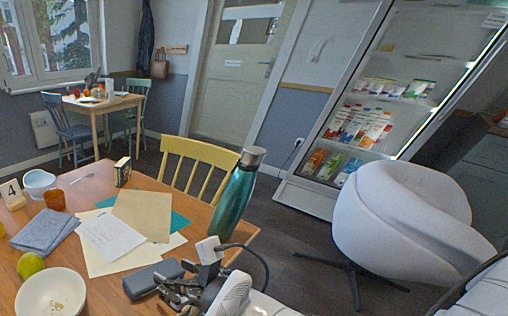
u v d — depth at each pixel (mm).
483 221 1153
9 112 2269
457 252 757
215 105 2584
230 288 246
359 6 1381
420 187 1095
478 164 1081
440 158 1385
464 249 728
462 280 184
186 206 729
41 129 2512
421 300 1227
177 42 2453
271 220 1826
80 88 2633
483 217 1146
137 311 454
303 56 1748
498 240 1131
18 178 2537
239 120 2470
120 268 539
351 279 1321
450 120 1329
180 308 328
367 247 1013
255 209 1948
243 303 256
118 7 2380
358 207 1001
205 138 2886
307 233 1695
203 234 624
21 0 1915
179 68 2596
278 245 1606
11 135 2410
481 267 179
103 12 2318
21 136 2488
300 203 1838
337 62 1616
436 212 785
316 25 1594
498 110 1148
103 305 467
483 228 1165
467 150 1101
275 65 1911
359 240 1037
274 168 2371
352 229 1053
